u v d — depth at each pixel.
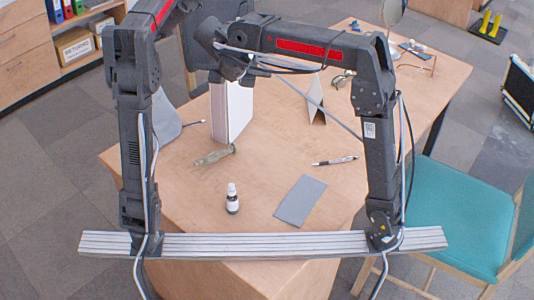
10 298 1.412
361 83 0.621
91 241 0.828
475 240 1.212
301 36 0.647
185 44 1.658
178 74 2.807
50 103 2.500
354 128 1.203
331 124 1.212
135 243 0.790
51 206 1.840
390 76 0.656
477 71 3.122
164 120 1.135
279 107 1.265
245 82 0.886
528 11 4.794
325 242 0.866
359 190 1.012
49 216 1.792
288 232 0.904
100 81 2.715
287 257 0.843
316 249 0.848
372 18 3.774
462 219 1.300
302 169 1.060
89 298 1.492
